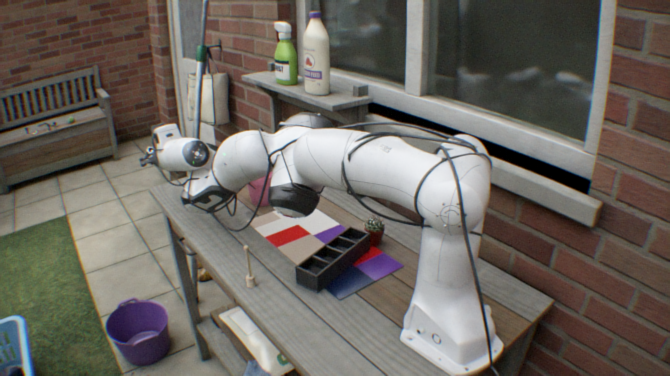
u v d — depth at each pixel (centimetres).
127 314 192.4
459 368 76.5
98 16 379.4
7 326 163.6
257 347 155.1
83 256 255.3
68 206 315.6
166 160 115.0
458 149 72.6
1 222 291.4
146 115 449.8
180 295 225.6
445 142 74.8
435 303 79.7
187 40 275.8
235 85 201.5
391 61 240.2
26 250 258.4
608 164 75.8
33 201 323.7
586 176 88.4
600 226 80.5
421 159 69.8
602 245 81.0
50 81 367.9
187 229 124.9
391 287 100.8
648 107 65.3
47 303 212.3
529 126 102.2
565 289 91.4
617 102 70.6
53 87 376.1
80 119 372.5
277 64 139.0
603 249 80.9
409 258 110.9
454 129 117.6
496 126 105.8
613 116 72.2
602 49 76.4
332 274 102.2
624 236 76.0
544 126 236.6
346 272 106.0
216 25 201.5
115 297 221.6
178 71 292.0
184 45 275.8
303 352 83.2
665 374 71.7
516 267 102.4
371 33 224.7
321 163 76.6
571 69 211.1
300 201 84.7
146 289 229.1
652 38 60.7
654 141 66.0
